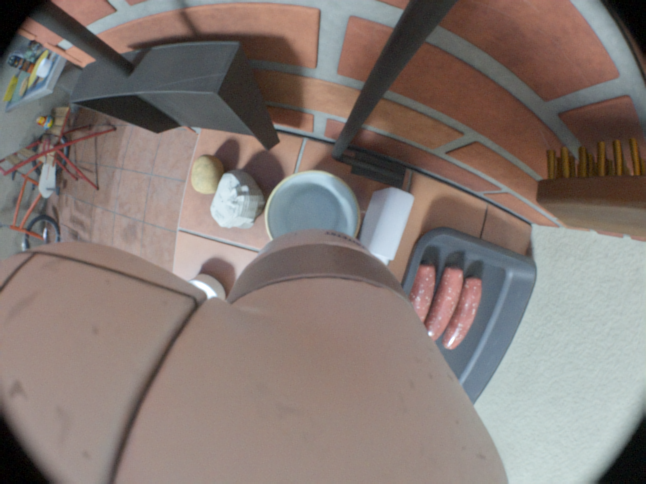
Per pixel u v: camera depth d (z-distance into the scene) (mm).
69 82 643
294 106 194
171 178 1059
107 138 972
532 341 249
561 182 71
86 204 1016
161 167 1044
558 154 95
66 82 612
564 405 126
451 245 291
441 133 160
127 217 1063
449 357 329
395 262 298
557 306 220
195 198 269
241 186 219
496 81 76
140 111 136
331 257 65
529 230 310
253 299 52
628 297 85
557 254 245
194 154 261
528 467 108
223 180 219
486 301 319
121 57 52
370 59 98
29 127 498
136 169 1029
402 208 212
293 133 281
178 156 1045
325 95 156
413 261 241
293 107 196
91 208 1025
